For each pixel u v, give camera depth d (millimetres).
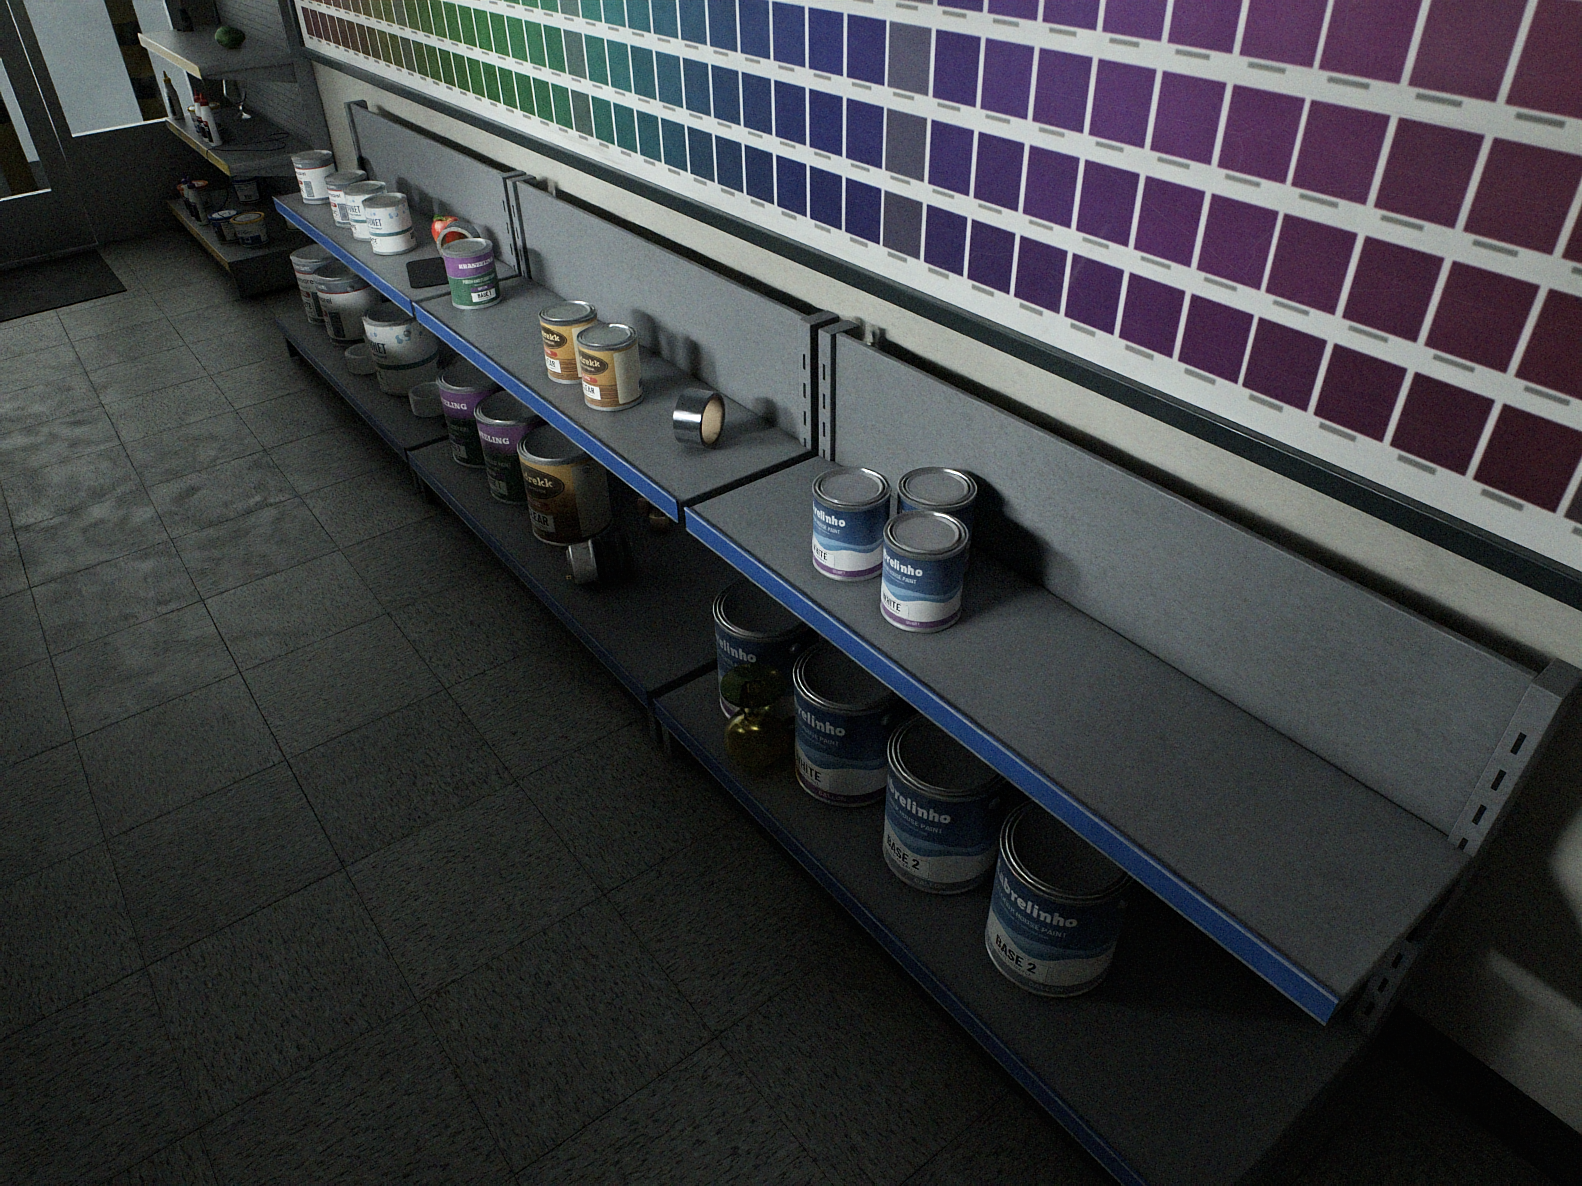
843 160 1543
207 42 3655
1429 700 1052
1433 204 937
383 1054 1419
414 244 2615
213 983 1506
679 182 1913
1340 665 1121
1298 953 981
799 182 1643
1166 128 1118
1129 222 1201
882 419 1593
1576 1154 1213
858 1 1397
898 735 1430
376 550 2399
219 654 2107
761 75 1615
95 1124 1336
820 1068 1400
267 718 1956
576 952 1548
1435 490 1037
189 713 1968
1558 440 928
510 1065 1407
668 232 2068
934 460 1533
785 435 1804
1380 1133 1311
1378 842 1085
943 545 1321
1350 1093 1355
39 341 3428
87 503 2587
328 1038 1438
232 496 2601
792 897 1623
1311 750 1194
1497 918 1191
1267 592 1161
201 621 2195
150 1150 1310
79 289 3798
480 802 1786
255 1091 1375
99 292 3766
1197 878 1053
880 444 1621
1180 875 1057
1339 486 1103
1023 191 1304
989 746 1220
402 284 2417
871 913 1426
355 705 1983
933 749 1410
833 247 1639
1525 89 844
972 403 1424
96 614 2220
